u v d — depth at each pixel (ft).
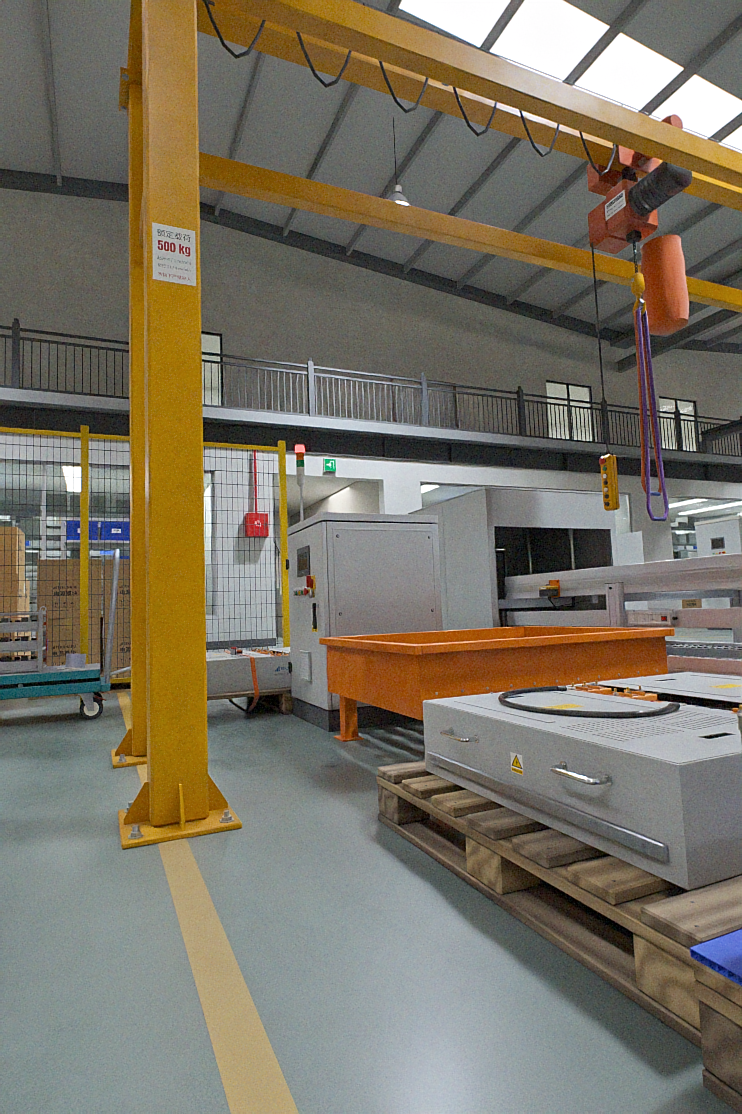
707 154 9.499
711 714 4.272
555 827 3.853
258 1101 2.380
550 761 3.896
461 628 13.380
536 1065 2.513
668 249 10.939
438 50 7.592
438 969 3.204
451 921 3.687
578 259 12.334
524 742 4.133
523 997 2.950
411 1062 2.556
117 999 3.057
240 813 5.839
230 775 7.233
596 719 4.253
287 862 4.651
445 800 4.518
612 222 10.979
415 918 3.739
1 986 3.204
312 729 9.860
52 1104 2.408
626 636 7.616
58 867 4.725
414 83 9.273
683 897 2.919
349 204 10.350
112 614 11.951
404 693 6.830
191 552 5.717
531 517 12.966
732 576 8.045
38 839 5.351
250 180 9.678
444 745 5.085
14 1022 2.911
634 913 2.931
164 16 6.111
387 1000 2.967
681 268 10.955
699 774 3.087
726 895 2.923
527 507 12.949
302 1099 2.385
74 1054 2.681
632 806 3.299
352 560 9.999
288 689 11.442
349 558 9.981
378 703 7.461
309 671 10.298
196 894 4.170
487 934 3.526
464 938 3.493
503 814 4.169
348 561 9.969
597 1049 2.589
